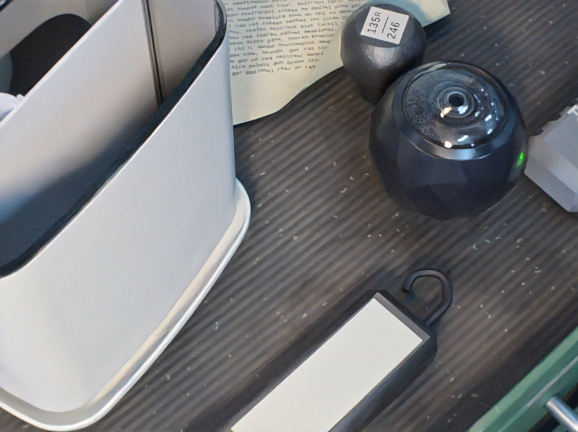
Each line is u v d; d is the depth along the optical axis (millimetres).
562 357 491
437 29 634
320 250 557
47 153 454
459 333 533
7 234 458
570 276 550
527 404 528
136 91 498
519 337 532
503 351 528
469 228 564
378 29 561
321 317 537
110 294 437
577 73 618
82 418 501
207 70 411
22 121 424
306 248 557
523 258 555
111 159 510
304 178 579
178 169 432
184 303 535
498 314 539
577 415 568
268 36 629
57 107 442
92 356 459
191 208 468
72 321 421
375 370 494
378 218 567
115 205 395
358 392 488
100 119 481
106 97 475
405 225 565
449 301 527
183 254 488
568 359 516
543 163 553
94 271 411
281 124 597
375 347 500
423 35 567
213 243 522
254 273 550
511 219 567
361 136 594
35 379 445
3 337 403
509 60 622
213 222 507
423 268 536
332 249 557
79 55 437
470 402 514
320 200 572
